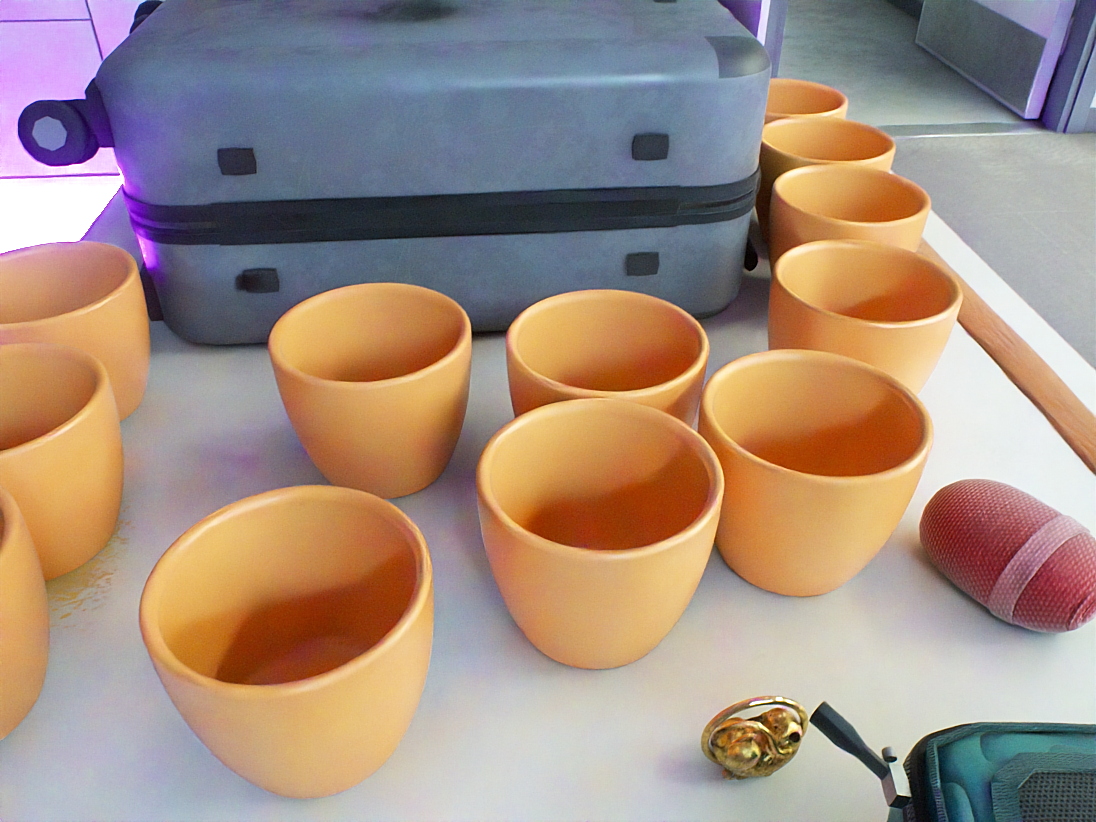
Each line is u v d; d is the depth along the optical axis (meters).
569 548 0.401
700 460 0.460
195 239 0.645
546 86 0.609
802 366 0.533
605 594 0.411
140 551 0.539
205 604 0.423
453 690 0.461
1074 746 0.338
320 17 0.665
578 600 0.416
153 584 0.384
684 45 0.629
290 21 0.658
